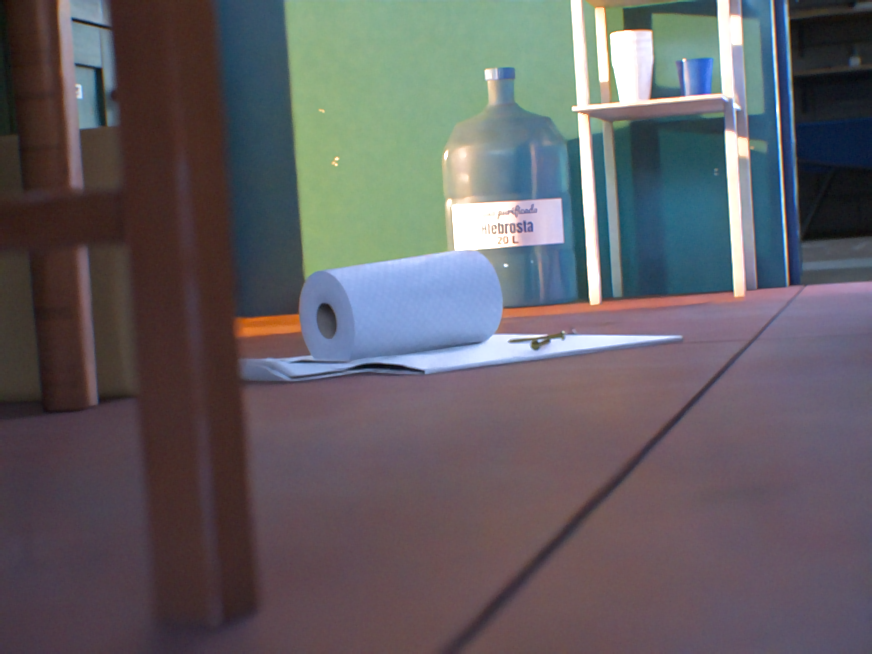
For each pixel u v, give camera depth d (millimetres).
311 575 759
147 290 666
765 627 607
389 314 1966
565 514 875
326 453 1198
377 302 1958
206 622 666
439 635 628
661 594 672
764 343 1944
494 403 1469
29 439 1432
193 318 657
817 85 8846
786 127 3442
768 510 846
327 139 3629
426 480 1031
